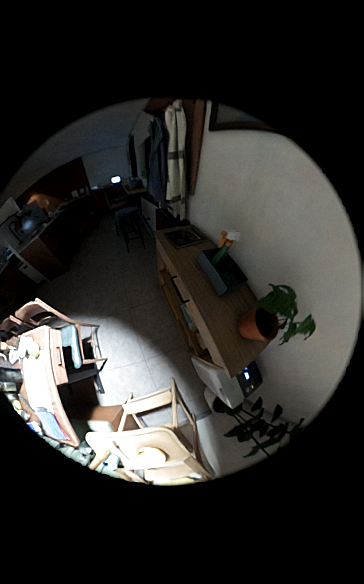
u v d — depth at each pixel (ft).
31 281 3.339
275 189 0.436
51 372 0.727
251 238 1.034
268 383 1.016
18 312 0.858
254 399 1.314
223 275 1.266
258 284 1.169
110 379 2.444
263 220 0.766
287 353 0.759
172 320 3.576
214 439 0.789
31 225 2.348
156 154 1.184
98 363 2.664
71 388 1.902
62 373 0.917
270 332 0.732
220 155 0.641
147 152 2.791
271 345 1.053
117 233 5.850
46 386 0.543
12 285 2.276
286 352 0.778
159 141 0.881
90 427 0.714
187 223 2.242
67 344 1.658
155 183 1.816
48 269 3.664
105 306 3.726
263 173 0.422
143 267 4.709
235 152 0.462
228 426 1.026
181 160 0.950
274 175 0.340
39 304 1.077
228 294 1.263
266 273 0.999
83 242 5.991
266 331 0.738
